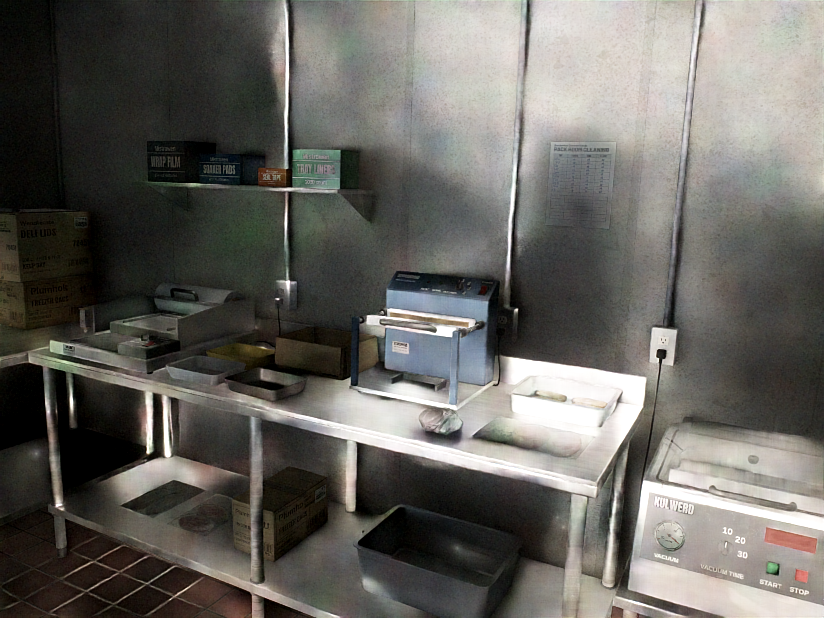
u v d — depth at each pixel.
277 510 2.459
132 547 2.978
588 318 2.342
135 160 3.242
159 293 3.001
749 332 2.112
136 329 2.735
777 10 1.948
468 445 1.896
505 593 2.313
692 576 1.709
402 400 2.263
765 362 2.104
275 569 2.429
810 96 1.943
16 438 3.461
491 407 2.222
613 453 1.871
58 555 2.872
